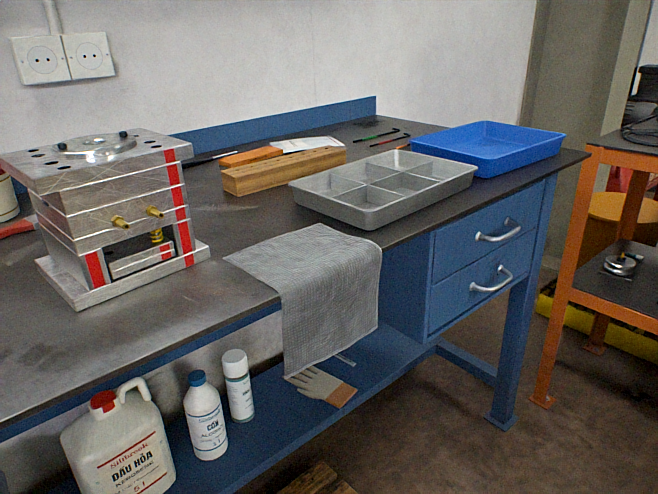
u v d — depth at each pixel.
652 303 1.251
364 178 0.988
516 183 0.936
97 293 0.593
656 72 2.458
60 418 1.211
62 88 0.981
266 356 1.623
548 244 2.394
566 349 1.787
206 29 1.134
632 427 1.453
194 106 1.176
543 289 1.964
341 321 0.697
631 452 1.374
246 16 1.188
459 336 1.880
